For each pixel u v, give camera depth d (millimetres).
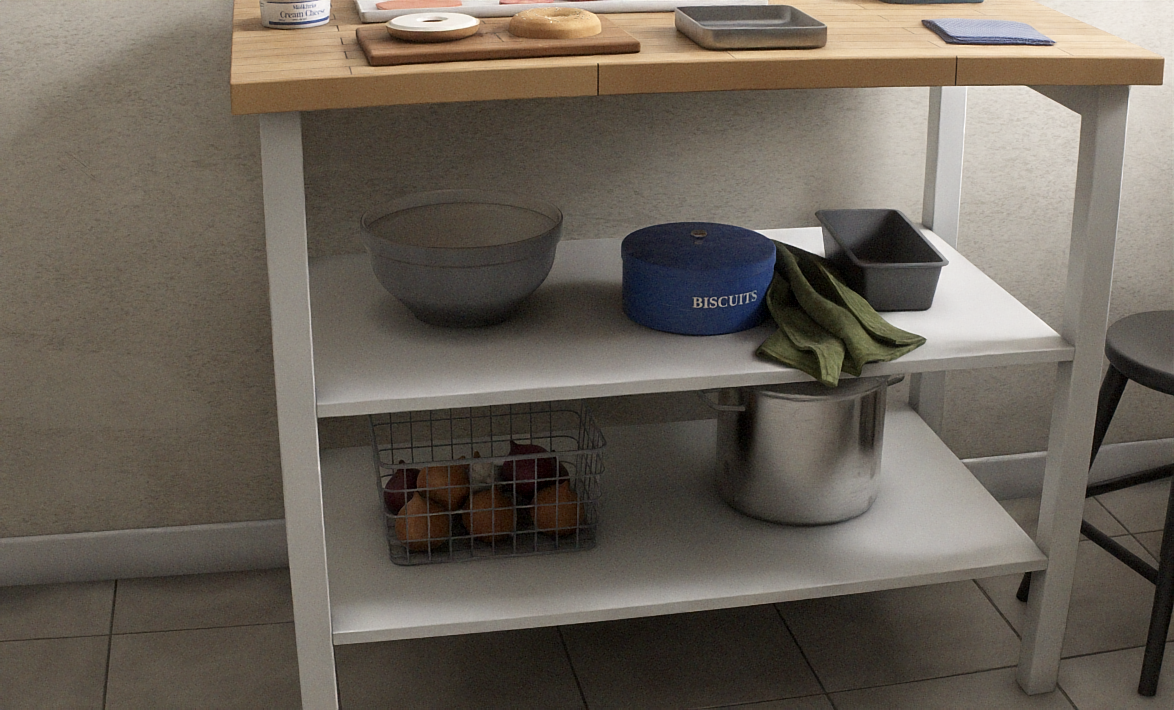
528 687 2302
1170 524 2203
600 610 2069
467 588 2115
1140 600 2493
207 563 2587
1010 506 2802
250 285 2444
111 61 2282
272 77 1735
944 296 2234
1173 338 2296
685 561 2181
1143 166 2648
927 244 2219
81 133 2312
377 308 2188
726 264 2077
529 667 2350
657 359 2023
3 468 2473
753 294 2099
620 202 2505
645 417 2644
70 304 2401
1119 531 2708
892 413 2621
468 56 1793
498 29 1894
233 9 2142
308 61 1808
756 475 2260
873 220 2364
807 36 1861
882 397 2256
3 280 2367
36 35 2247
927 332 2108
